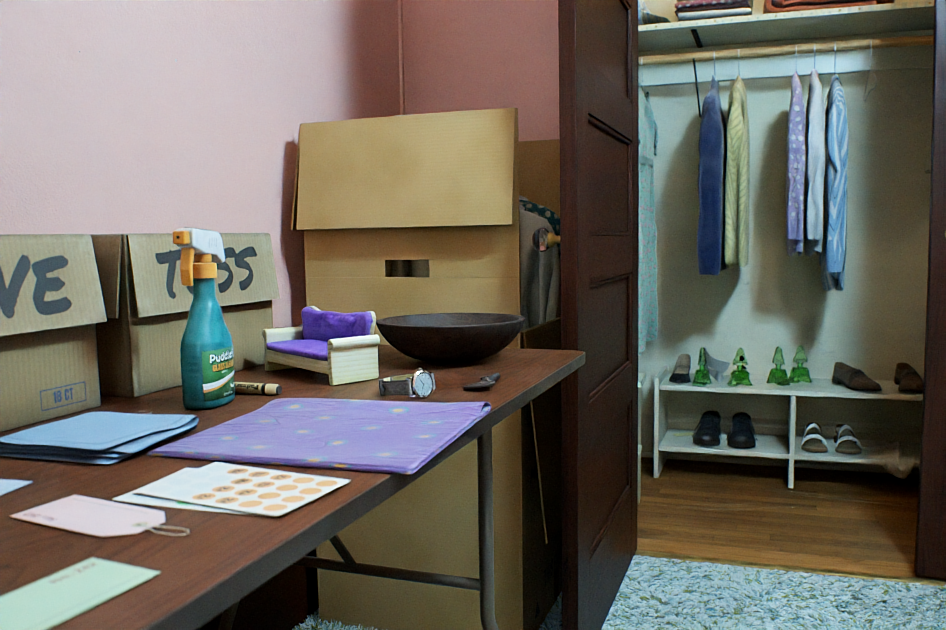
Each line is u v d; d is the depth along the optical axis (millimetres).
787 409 3363
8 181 1262
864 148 3167
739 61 3273
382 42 2468
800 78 3220
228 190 1786
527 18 2439
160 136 1581
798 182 2764
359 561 2005
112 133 1464
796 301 3310
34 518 621
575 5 1596
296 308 2053
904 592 2165
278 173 1966
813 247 2848
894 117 3120
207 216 1721
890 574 2271
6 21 1248
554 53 2423
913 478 3155
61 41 1350
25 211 1293
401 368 1338
